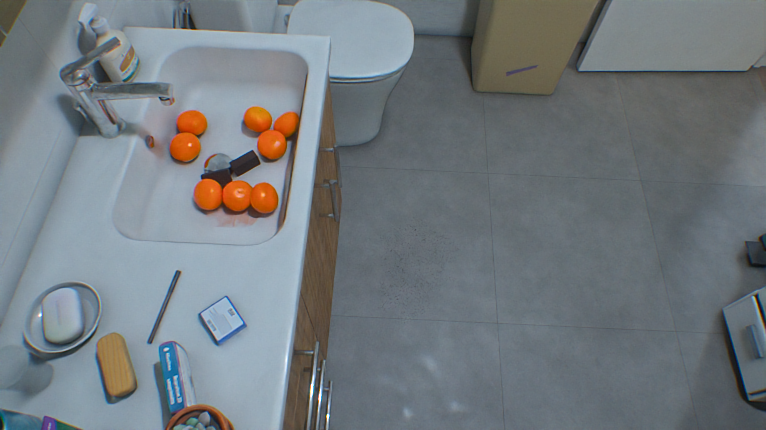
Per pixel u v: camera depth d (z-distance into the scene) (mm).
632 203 1947
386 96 1812
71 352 793
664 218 1920
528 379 1623
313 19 1737
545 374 1632
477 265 1807
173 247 882
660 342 1692
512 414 1572
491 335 1688
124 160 966
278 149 1091
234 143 1142
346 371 1620
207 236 1028
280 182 1094
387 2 2210
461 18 2269
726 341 1700
